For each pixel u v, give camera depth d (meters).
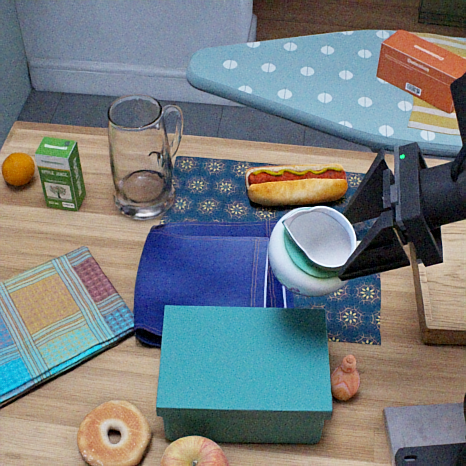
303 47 1.443
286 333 0.865
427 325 0.939
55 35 2.592
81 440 0.842
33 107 2.698
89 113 2.676
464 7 3.192
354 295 1.012
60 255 1.053
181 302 0.987
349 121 1.298
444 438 0.858
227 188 1.140
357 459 0.856
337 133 1.297
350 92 1.352
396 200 0.681
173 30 2.522
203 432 0.849
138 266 1.023
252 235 1.067
